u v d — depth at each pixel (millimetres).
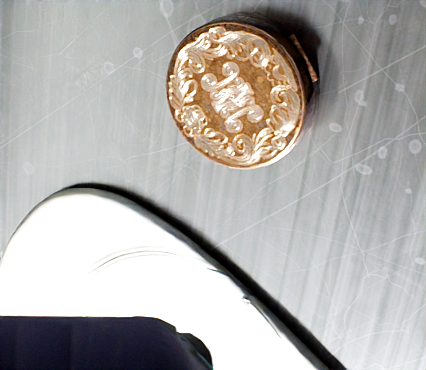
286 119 206
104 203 249
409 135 206
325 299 233
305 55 204
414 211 212
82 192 252
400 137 207
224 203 236
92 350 56
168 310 257
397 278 221
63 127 252
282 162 224
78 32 237
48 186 262
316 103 209
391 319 226
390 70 202
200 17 219
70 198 254
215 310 249
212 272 241
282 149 209
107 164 249
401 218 214
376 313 227
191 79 213
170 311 257
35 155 260
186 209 242
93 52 237
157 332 58
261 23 204
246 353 250
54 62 244
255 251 237
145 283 257
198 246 243
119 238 251
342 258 226
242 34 203
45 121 254
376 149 211
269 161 212
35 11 241
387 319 226
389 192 213
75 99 246
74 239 259
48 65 246
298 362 238
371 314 228
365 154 212
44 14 240
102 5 231
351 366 237
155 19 225
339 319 233
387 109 206
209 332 253
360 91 207
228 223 238
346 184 218
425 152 205
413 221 213
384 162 211
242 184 231
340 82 209
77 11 235
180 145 236
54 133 254
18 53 249
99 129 246
